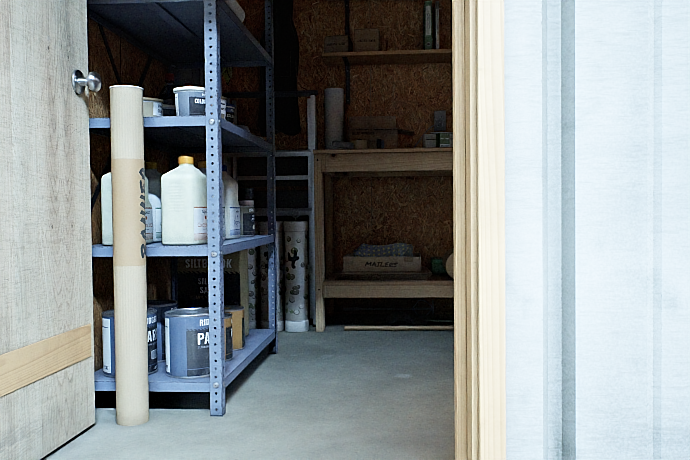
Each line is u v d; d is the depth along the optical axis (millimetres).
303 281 3364
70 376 1757
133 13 2161
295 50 3818
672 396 663
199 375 2031
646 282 662
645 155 659
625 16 657
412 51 3589
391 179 3866
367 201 3881
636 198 661
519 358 674
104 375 2068
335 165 3318
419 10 3827
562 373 689
